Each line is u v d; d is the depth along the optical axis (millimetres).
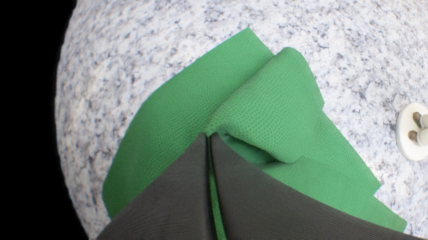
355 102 211
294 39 202
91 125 96
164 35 147
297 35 205
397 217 195
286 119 129
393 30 274
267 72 138
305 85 166
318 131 184
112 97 113
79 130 84
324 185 163
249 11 190
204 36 164
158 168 98
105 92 110
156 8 147
